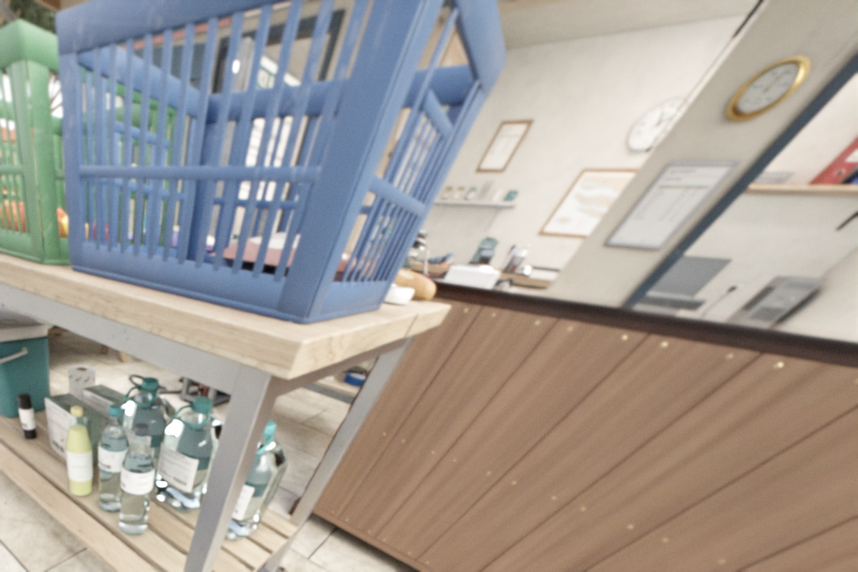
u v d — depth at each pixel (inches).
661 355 27.46
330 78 94.42
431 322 24.15
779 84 57.93
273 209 12.13
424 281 25.08
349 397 65.96
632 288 76.35
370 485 47.98
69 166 16.95
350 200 10.82
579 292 81.42
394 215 13.82
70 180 17.29
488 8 10.42
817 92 56.75
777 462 25.87
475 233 150.37
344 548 54.64
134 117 23.73
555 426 33.19
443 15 77.94
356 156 10.16
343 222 11.17
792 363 23.94
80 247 18.83
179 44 115.16
